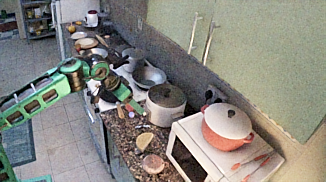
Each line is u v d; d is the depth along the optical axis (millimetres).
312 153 778
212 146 891
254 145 911
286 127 557
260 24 562
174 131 990
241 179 761
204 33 781
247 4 581
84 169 1930
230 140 826
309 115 485
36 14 3736
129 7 2036
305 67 471
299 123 516
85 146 2156
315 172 772
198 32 808
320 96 449
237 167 788
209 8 723
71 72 575
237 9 619
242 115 920
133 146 1178
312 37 436
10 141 2026
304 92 488
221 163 820
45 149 2038
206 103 1362
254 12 568
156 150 1172
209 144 899
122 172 1415
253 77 632
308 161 800
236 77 695
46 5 4022
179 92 1326
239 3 605
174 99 1260
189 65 1428
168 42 1585
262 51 580
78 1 2601
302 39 461
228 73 724
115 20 2455
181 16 875
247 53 631
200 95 1399
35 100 540
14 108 491
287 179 914
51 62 3424
